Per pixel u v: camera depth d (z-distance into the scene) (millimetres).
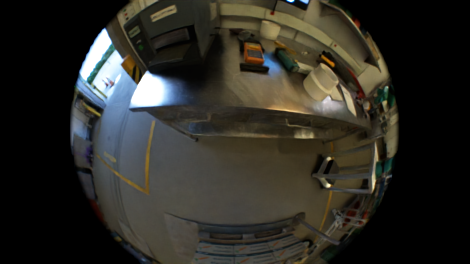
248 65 315
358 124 310
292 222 835
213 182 1026
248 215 908
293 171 1088
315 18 238
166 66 310
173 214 834
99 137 966
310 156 1151
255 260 314
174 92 293
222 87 303
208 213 896
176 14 117
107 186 654
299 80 340
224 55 360
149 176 965
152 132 1153
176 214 841
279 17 342
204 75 318
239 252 458
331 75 242
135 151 1043
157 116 416
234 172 1073
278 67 353
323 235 291
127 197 755
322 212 839
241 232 785
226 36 430
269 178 1061
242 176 1062
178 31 180
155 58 216
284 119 407
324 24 241
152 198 865
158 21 115
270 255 352
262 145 1179
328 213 807
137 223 593
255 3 286
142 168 983
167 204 874
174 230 724
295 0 138
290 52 410
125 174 894
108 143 988
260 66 315
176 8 97
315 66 404
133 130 1138
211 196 971
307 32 378
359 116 333
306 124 446
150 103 279
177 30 176
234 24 478
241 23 467
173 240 638
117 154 969
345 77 400
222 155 1125
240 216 901
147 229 608
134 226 524
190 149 1125
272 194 998
